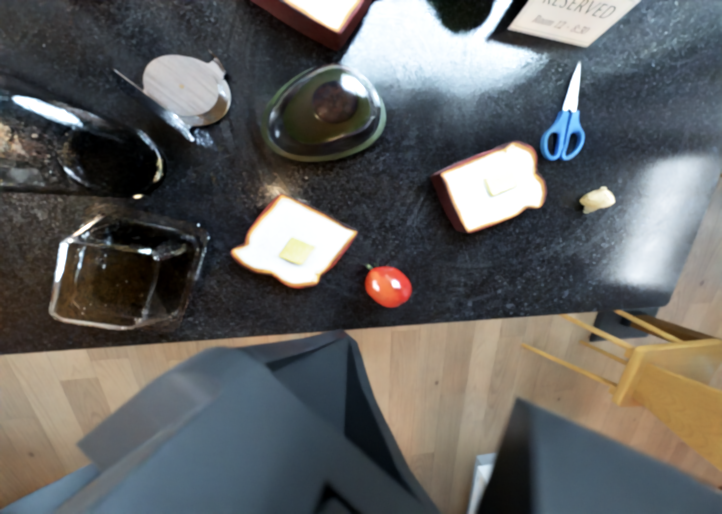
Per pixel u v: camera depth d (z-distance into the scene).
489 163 0.270
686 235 0.363
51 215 0.252
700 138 0.320
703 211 0.354
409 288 0.270
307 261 0.276
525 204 0.290
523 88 0.274
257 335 0.321
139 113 0.236
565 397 1.543
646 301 0.391
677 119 0.308
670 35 0.278
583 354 1.453
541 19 0.244
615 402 0.934
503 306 0.358
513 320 1.311
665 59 0.285
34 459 1.184
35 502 0.052
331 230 0.269
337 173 0.275
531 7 0.234
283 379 0.057
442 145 0.281
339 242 0.274
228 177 0.262
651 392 0.854
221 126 0.248
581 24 0.247
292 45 0.236
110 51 0.220
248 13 0.225
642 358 0.863
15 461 1.174
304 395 0.057
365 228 0.298
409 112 0.266
